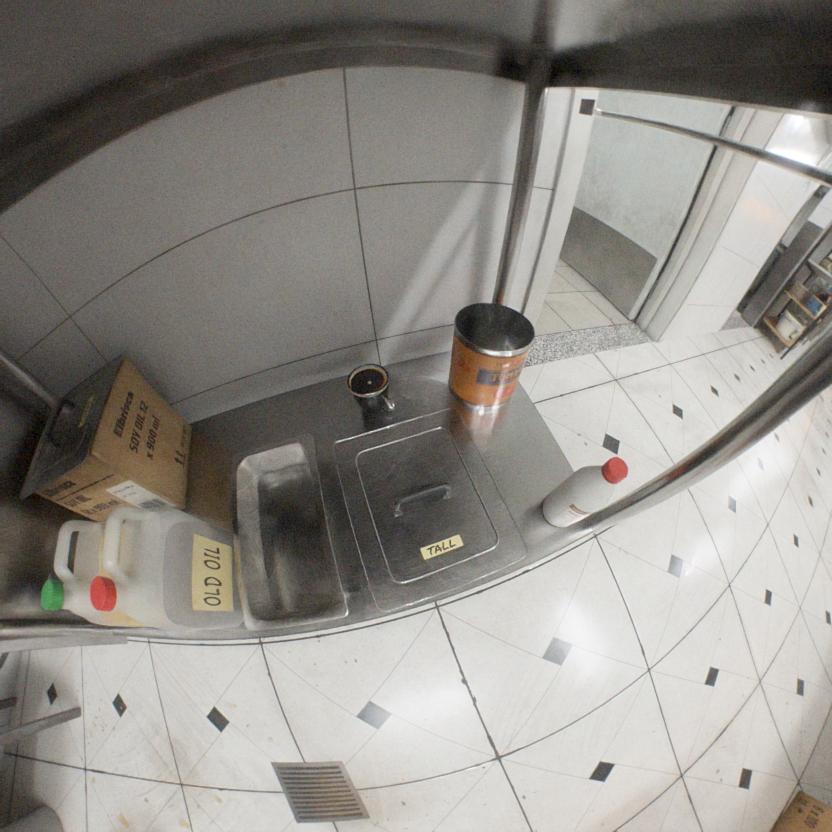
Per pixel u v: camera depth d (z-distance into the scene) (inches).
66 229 5.51
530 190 14.28
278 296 18.47
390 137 11.38
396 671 18.57
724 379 39.46
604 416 33.29
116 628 10.78
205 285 14.99
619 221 38.27
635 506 13.37
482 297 25.16
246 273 15.85
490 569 16.71
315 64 5.80
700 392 36.75
